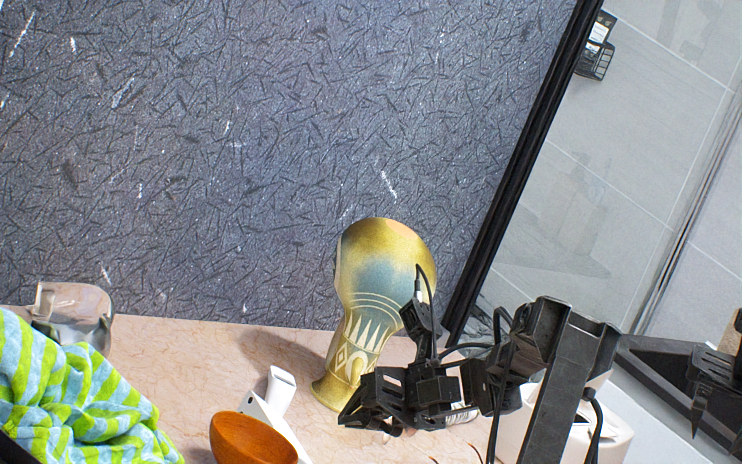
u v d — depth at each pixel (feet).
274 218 9.966
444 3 10.165
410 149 10.491
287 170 9.877
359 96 10.016
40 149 8.675
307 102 9.761
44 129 8.641
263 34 9.337
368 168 10.315
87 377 8.054
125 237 9.281
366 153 10.250
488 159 11.016
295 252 10.197
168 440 8.304
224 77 9.280
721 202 14.376
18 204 8.725
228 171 9.579
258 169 9.723
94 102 8.777
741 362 9.125
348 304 9.650
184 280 9.697
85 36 8.574
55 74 8.549
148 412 8.050
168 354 9.320
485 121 10.845
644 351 13.408
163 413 8.693
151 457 7.976
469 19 10.364
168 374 9.107
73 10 8.464
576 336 7.100
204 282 9.806
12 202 8.695
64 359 7.874
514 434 10.072
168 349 9.374
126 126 8.976
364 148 10.221
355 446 9.402
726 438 12.479
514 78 10.859
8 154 8.559
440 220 10.950
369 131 10.190
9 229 8.751
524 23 10.708
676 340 14.025
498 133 10.976
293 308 10.384
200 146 9.368
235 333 9.980
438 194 10.834
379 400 8.255
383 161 10.376
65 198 8.906
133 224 9.281
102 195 9.059
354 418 8.494
